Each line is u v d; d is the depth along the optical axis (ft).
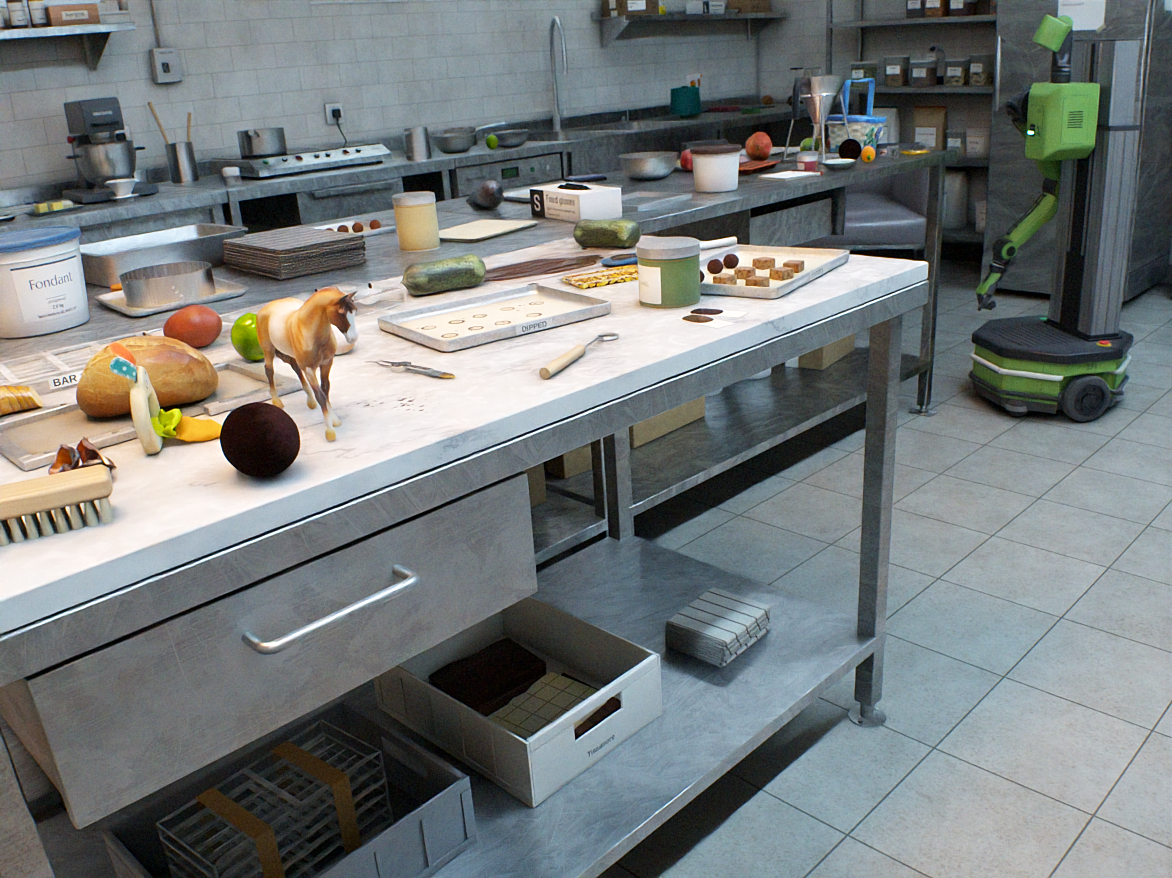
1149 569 7.949
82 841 4.860
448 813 4.557
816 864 5.322
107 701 2.671
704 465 8.871
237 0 13.262
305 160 12.702
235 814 4.279
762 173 9.602
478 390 3.739
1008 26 15.070
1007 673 6.799
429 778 4.837
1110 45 10.042
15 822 2.641
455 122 16.174
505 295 5.103
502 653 5.946
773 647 6.112
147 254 6.251
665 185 9.217
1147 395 11.711
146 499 2.946
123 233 10.935
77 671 2.594
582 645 5.859
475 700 5.571
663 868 5.372
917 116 18.365
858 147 9.928
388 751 5.077
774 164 9.897
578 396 3.687
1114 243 10.717
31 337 5.065
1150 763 5.824
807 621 6.364
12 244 4.847
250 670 2.968
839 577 8.177
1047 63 14.839
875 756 6.104
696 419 9.992
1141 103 14.104
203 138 13.387
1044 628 7.279
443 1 15.511
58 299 5.074
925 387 11.456
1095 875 5.065
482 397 3.656
